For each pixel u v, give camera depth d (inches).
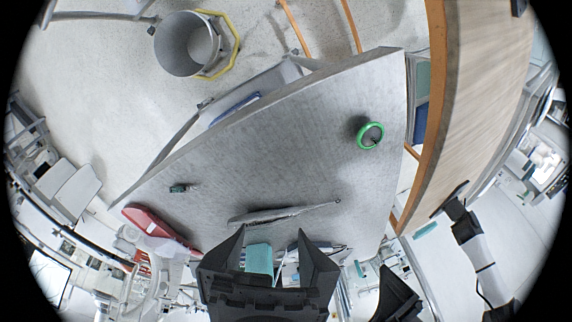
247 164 6.20
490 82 3.56
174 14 14.99
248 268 10.54
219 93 36.67
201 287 3.19
